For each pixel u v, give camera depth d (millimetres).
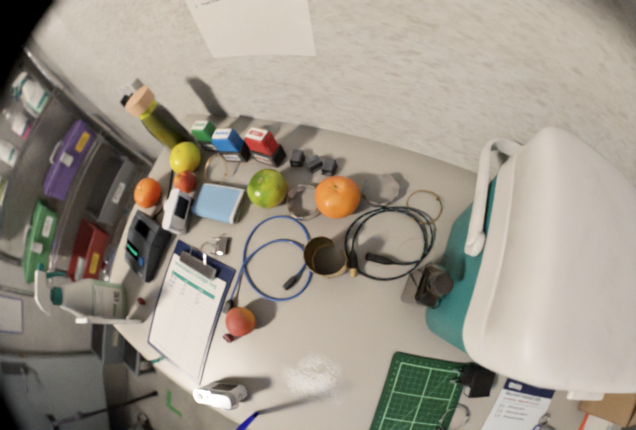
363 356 327
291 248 368
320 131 426
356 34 211
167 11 151
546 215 123
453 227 358
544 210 126
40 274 121
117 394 859
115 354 838
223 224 380
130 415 923
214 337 331
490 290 161
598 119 169
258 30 216
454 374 314
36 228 283
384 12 173
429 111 306
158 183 381
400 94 292
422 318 341
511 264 146
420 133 360
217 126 440
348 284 354
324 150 414
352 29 205
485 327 148
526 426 280
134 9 115
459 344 201
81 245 686
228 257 365
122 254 366
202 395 260
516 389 302
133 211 392
